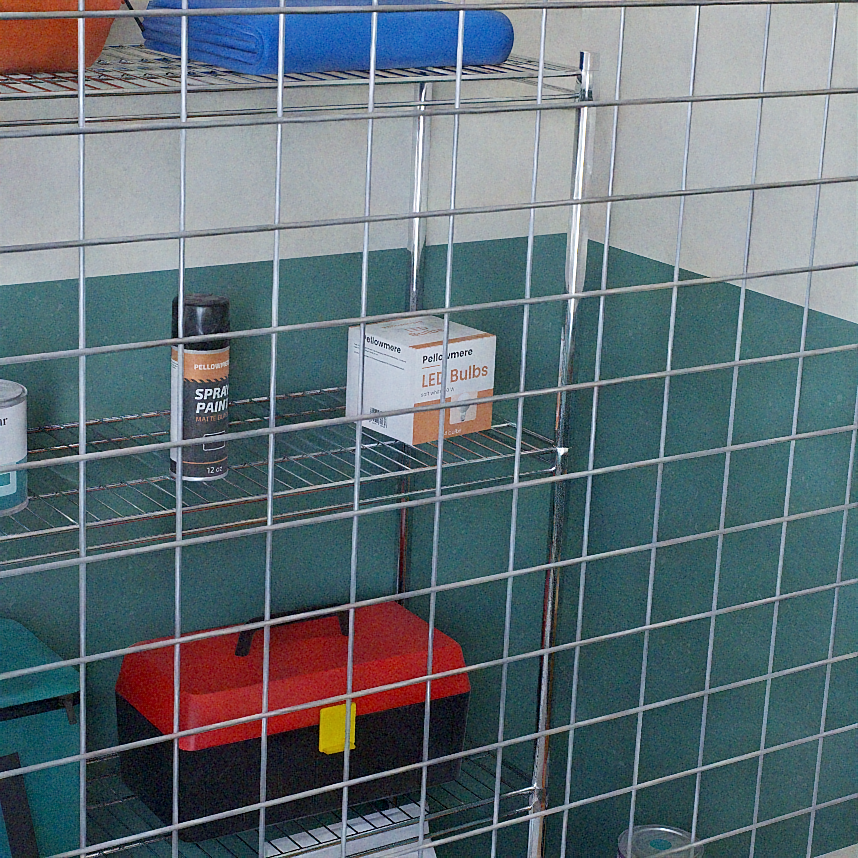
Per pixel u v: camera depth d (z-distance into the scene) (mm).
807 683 2617
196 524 2697
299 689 2486
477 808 3105
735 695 2735
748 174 2590
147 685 2501
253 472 2724
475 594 2992
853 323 2472
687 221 2696
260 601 2785
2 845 2303
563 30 2813
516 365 2921
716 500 2717
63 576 2608
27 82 2141
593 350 2893
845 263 1203
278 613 2556
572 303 2466
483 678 3043
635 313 2807
